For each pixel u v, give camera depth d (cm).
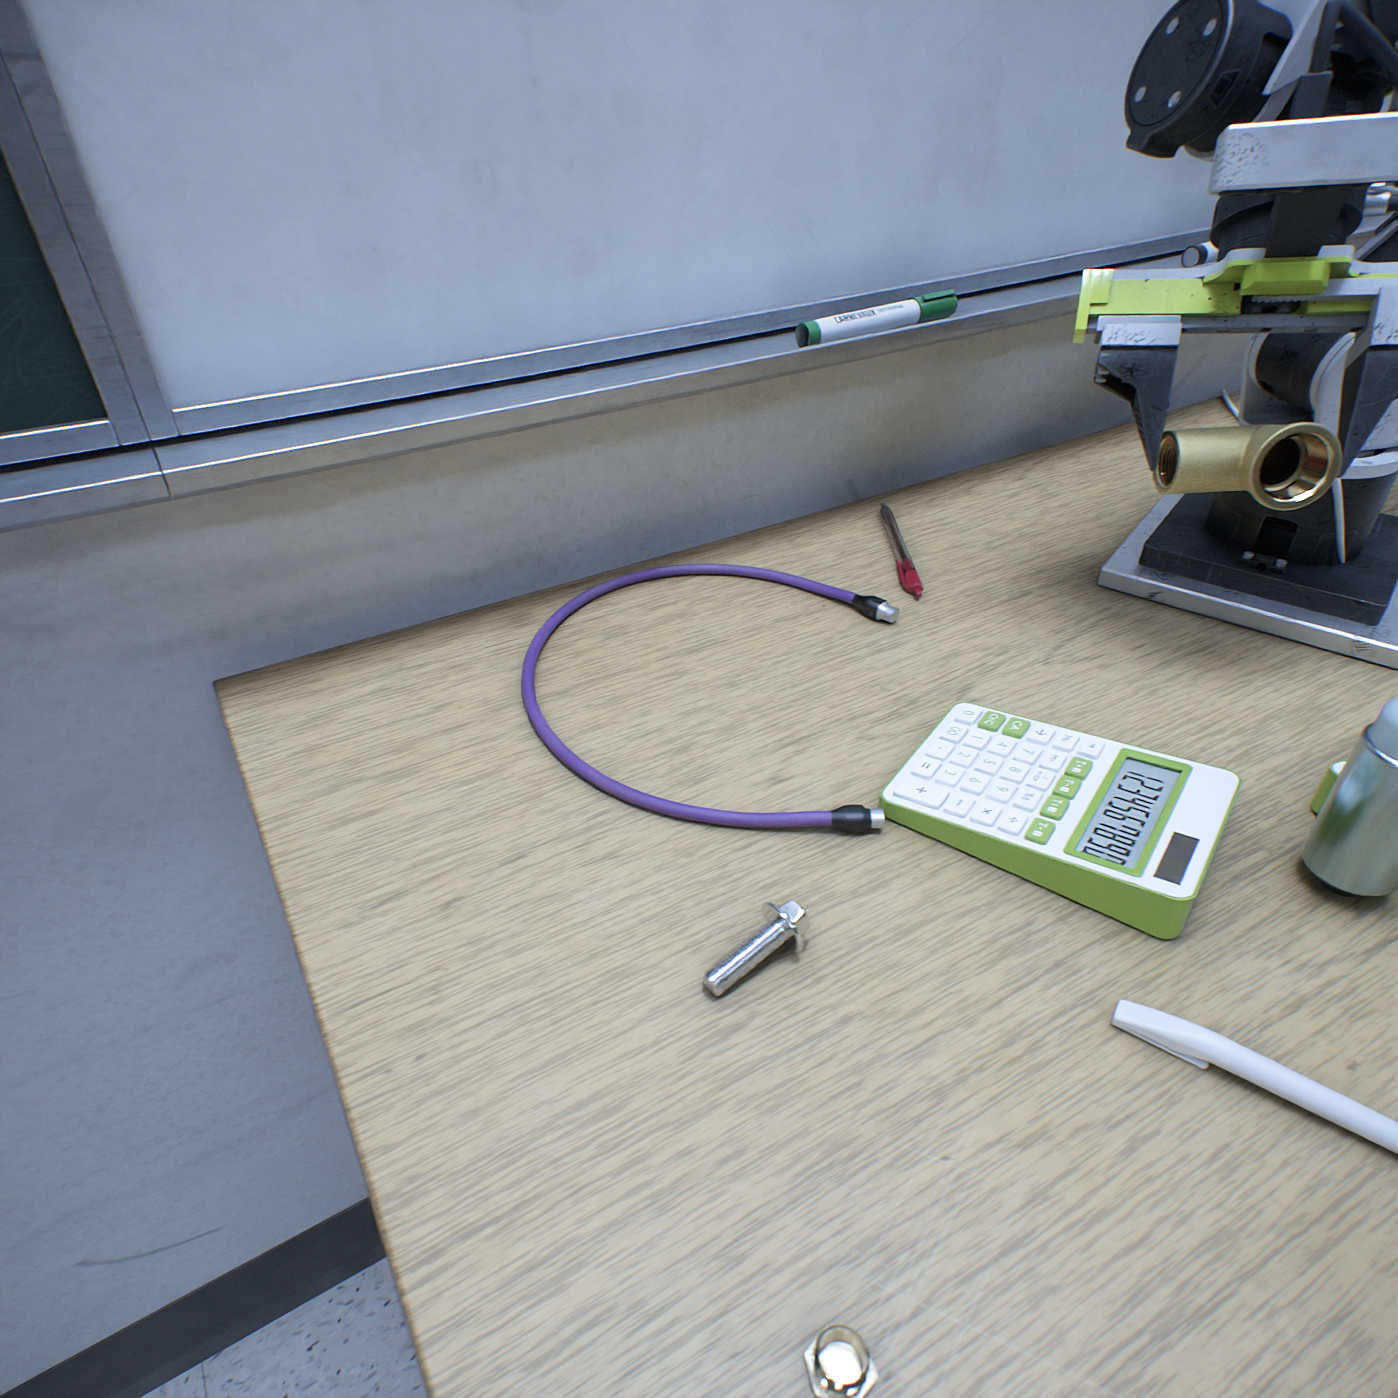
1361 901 44.4
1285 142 42.9
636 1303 31.1
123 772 61.8
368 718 56.0
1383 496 61.5
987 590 67.3
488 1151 35.2
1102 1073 37.5
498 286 56.7
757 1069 37.6
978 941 42.6
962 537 73.8
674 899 44.7
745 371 61.1
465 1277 31.8
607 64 53.7
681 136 57.7
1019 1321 30.7
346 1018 39.7
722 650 61.5
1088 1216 33.2
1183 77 47.0
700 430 70.6
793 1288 31.4
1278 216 46.6
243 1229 90.3
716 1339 30.3
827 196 64.7
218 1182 85.4
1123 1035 38.8
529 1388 29.4
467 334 57.2
